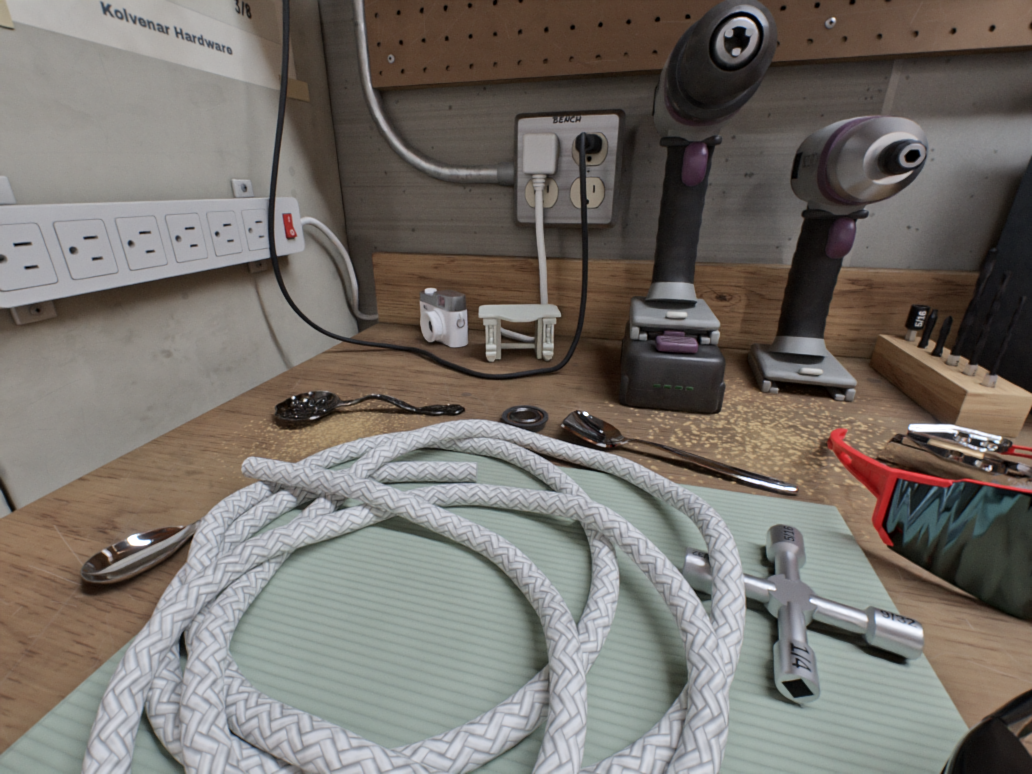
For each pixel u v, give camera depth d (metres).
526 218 0.492
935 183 0.434
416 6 0.472
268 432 0.342
